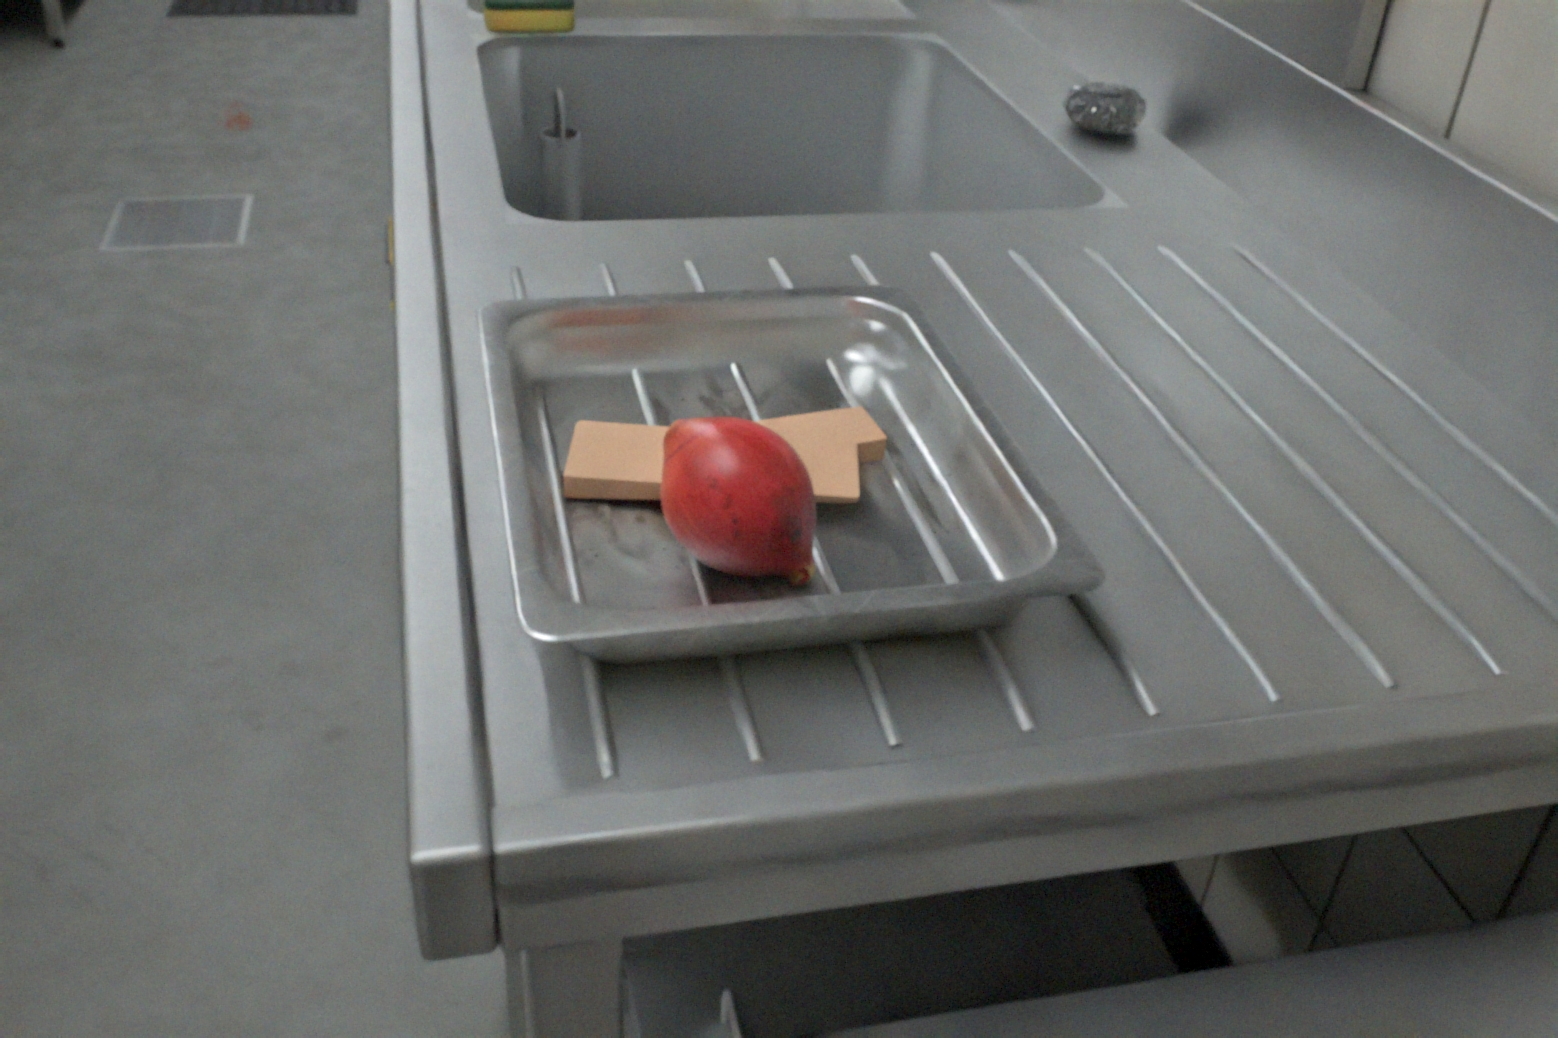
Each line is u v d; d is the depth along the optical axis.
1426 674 0.674
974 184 1.473
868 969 1.220
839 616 0.636
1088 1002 0.638
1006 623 0.687
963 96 1.489
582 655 0.641
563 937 0.557
